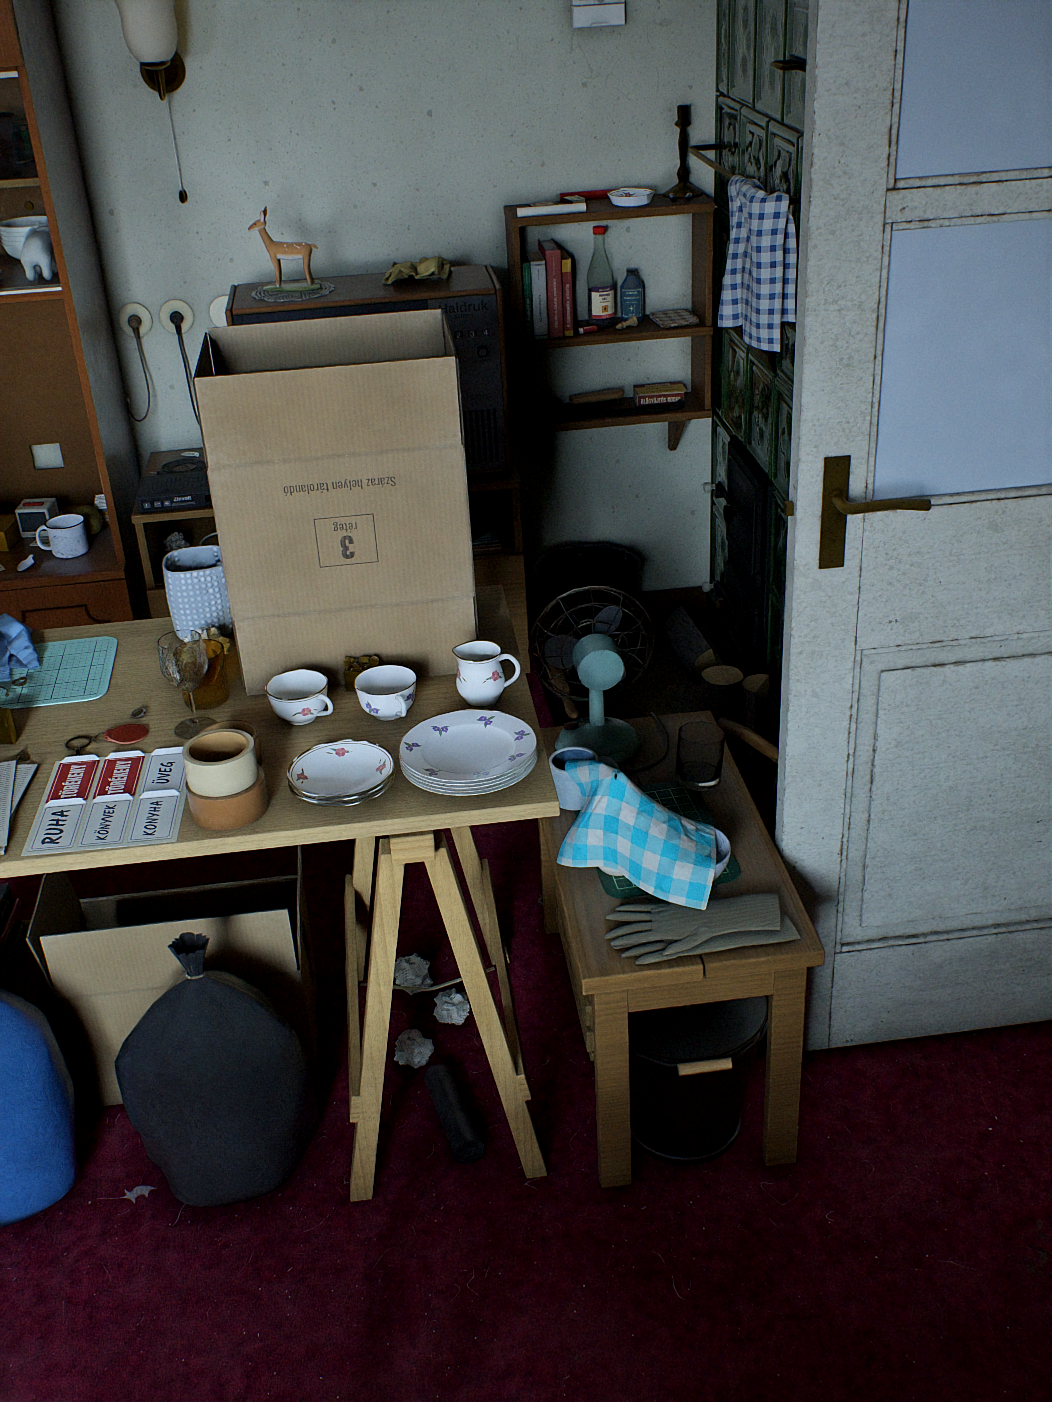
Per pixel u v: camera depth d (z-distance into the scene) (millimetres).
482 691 2130
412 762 1967
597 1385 2024
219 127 3339
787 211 2763
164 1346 2114
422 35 3298
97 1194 2370
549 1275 2188
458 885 2074
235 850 1909
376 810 1937
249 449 2048
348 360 2269
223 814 1901
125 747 2115
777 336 2873
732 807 2452
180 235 3442
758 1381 2017
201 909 2701
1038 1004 2576
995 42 1799
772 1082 2261
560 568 3882
